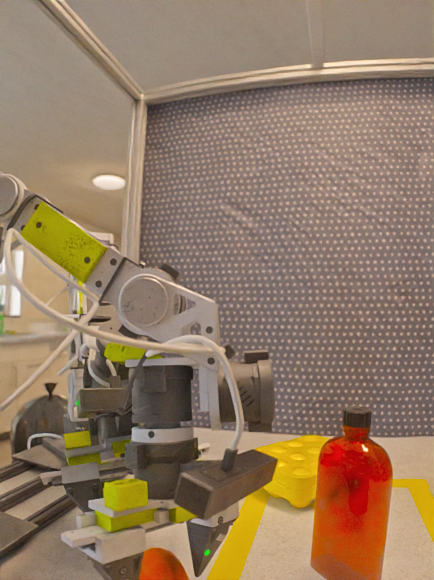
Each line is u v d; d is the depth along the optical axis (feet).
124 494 0.883
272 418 1.062
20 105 6.654
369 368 3.001
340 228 3.163
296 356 3.169
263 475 1.026
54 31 4.694
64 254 1.079
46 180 11.021
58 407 7.111
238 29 4.855
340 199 3.181
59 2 2.309
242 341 3.325
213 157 3.548
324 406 3.066
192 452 1.061
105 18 4.538
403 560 1.259
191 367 1.152
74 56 5.340
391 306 2.979
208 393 1.032
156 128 3.769
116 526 0.879
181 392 1.092
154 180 3.718
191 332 3.468
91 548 0.841
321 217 3.208
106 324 1.473
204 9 4.448
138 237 3.657
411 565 1.222
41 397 7.128
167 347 0.868
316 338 3.131
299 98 3.342
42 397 7.146
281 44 5.154
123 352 1.137
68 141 8.469
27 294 0.774
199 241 3.522
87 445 1.322
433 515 1.573
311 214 3.229
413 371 2.885
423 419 2.832
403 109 3.065
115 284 1.081
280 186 3.336
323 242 3.187
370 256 3.071
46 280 13.952
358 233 3.119
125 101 6.854
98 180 10.871
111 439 1.334
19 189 1.097
